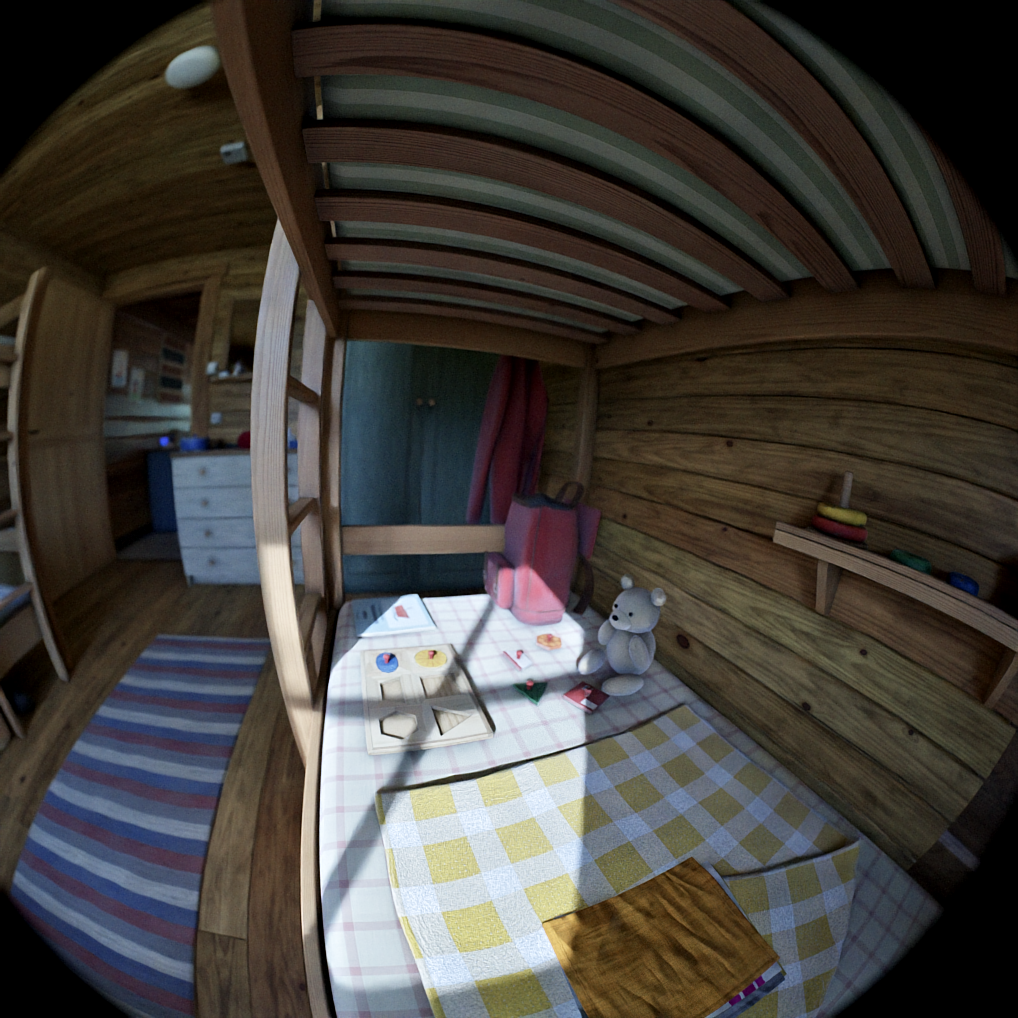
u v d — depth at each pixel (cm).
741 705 61.3
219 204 109.2
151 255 130.6
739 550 66.0
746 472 63.6
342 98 16.7
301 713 64.8
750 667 60.7
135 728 72.4
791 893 18.4
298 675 62.5
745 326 55.1
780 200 20.9
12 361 39.4
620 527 107.5
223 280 167.6
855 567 32.7
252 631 147.0
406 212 40.9
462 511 199.3
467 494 197.5
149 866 33.9
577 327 97.4
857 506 39.7
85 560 151.6
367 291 77.1
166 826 47.3
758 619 60.3
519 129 23.7
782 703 51.4
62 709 60.9
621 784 45.8
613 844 35.2
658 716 61.0
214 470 166.1
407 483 187.2
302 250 37.9
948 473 21.8
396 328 92.8
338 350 89.0
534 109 20.0
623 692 66.7
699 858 30.1
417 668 73.5
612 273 59.3
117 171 43.1
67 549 132.4
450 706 62.8
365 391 168.0
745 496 64.3
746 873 24.9
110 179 44.7
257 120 11.9
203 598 167.4
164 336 238.5
